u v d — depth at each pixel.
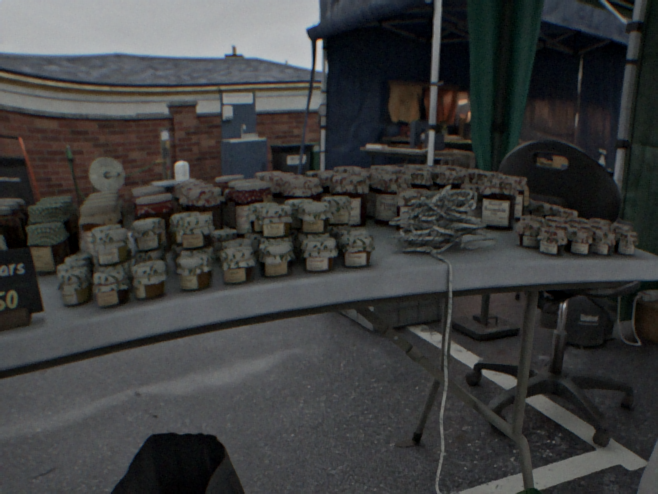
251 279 0.780
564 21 3.970
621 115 2.291
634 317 2.986
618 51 4.902
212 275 0.807
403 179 1.115
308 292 0.793
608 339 2.876
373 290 0.840
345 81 5.116
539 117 6.062
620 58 4.915
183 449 1.036
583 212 1.582
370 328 2.761
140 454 0.945
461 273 0.895
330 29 4.389
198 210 0.954
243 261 0.740
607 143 5.458
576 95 5.529
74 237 1.012
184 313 0.718
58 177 6.195
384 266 0.850
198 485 1.083
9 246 0.883
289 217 0.802
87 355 0.727
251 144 6.487
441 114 5.802
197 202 0.945
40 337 0.628
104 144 6.311
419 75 5.492
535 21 1.983
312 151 7.095
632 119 2.341
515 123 2.280
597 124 5.459
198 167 7.139
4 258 0.611
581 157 1.499
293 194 1.031
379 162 5.836
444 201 0.927
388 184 1.112
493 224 1.175
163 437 1.009
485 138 2.359
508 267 0.929
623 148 2.363
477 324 2.814
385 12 3.727
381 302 0.924
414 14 5.093
